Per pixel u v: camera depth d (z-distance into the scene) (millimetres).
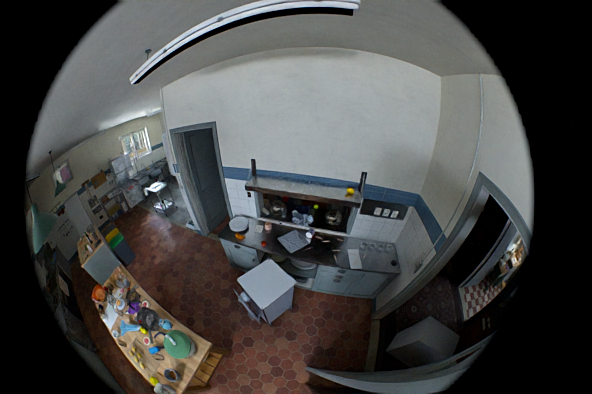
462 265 1459
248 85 1322
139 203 4286
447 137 758
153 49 473
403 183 1328
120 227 3155
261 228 2092
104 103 835
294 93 1256
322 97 1201
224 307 1885
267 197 2513
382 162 1317
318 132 1394
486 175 337
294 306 1932
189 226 3284
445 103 665
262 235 1985
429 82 692
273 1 239
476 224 1247
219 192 3321
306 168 1635
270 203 2481
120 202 3560
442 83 598
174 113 1749
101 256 1482
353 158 1409
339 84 1083
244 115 1519
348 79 1029
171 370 481
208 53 908
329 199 1393
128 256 2200
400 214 1500
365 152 1335
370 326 1480
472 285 1111
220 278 2319
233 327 1627
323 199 1414
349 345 1311
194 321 1609
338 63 971
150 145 4627
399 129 1089
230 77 1309
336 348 1311
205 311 1785
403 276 1256
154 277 2119
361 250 1690
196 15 315
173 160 2225
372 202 1563
